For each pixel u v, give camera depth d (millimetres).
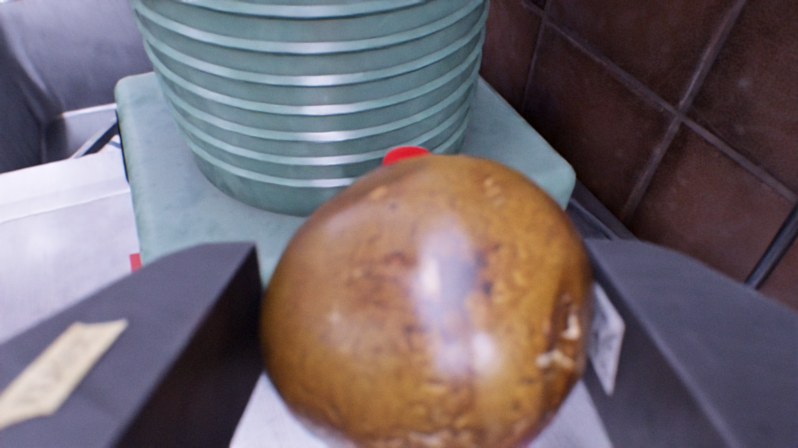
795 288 301
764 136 291
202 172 320
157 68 288
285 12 207
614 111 388
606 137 404
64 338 66
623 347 75
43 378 59
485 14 282
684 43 318
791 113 274
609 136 400
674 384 60
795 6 258
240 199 305
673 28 322
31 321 332
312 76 231
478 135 360
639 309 71
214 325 74
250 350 90
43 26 656
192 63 237
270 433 289
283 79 230
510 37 480
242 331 86
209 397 73
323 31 216
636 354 70
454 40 257
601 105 398
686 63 321
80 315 72
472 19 265
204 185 315
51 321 70
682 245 367
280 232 292
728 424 51
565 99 435
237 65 230
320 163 266
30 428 52
